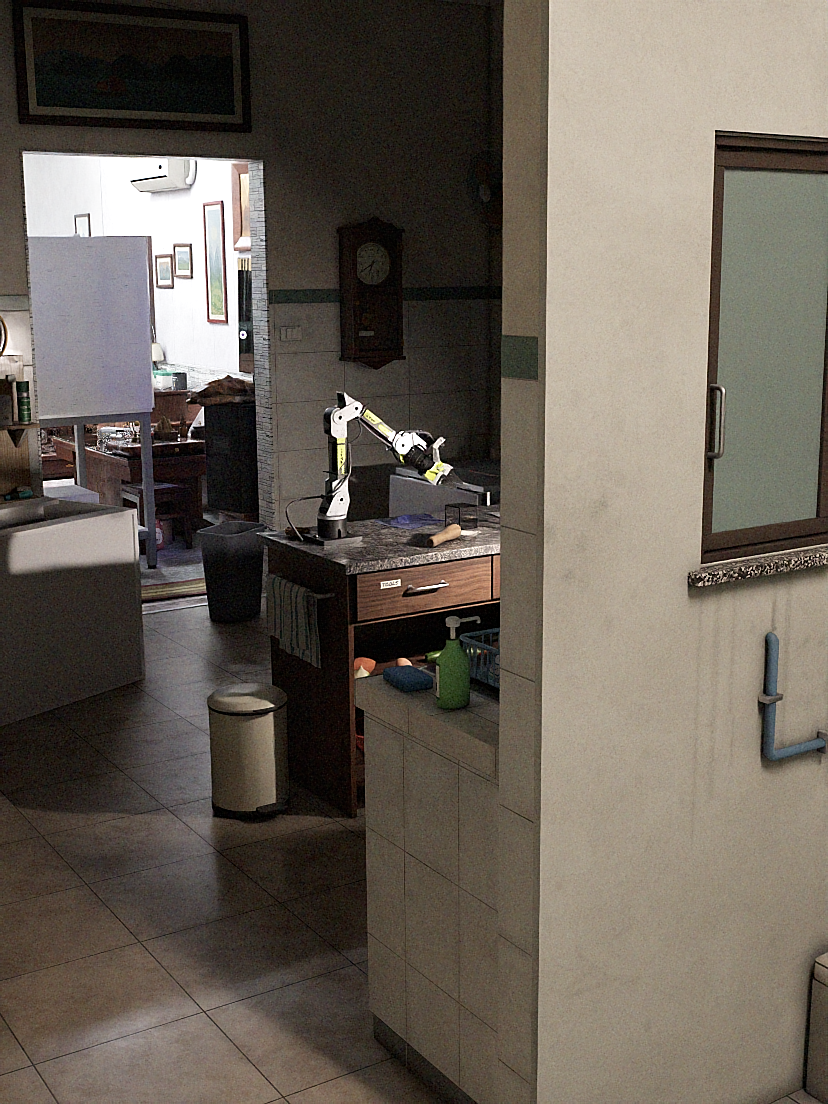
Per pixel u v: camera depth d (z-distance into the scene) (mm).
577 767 2345
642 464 2308
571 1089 2472
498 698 2777
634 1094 2566
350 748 4216
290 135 6790
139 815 4298
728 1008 2671
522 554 2274
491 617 5073
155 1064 2948
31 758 4804
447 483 4427
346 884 3808
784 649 2581
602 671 2339
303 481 7157
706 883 2574
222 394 7272
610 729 2372
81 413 7437
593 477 2255
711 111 2260
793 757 2649
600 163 2154
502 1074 2516
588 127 2129
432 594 4261
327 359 7112
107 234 12373
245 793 4245
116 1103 2809
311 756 4449
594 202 2160
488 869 2567
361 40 6912
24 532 5135
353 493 7334
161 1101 2816
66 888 3793
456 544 4326
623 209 2194
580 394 2210
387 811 2868
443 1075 2801
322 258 7001
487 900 2582
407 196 7209
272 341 6925
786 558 2514
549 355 2163
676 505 2367
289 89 6746
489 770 2525
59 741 4976
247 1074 2910
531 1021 2415
